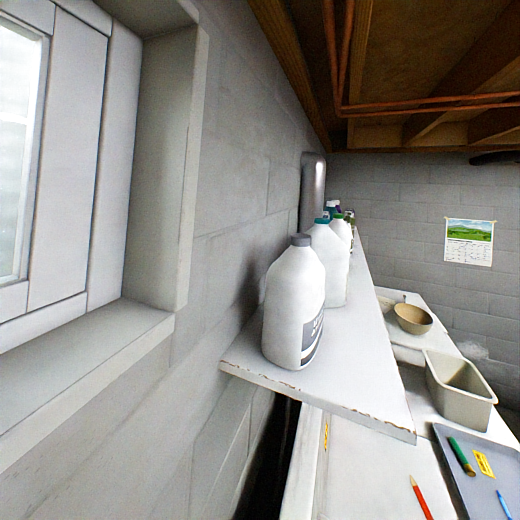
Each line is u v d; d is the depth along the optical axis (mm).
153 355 202
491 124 1091
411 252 1457
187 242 236
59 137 190
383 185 1534
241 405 410
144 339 191
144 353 192
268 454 625
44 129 181
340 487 473
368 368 314
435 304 1401
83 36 202
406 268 1463
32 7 169
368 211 1560
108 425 166
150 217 242
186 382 251
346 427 593
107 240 233
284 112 559
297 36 621
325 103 1139
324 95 1042
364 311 462
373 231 1543
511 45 487
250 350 339
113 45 226
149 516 213
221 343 322
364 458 526
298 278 311
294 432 745
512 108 956
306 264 334
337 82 567
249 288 417
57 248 194
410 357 855
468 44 648
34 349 171
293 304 303
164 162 238
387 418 246
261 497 590
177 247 227
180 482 252
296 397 277
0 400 131
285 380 289
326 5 328
